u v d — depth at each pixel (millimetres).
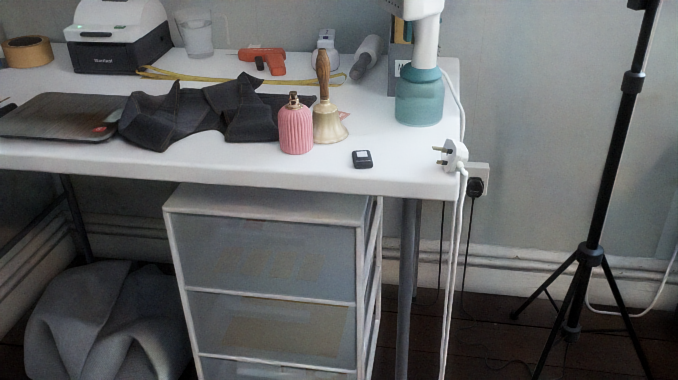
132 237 1906
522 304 1621
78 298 1569
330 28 1430
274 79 1313
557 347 1601
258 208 1119
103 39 1306
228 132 1034
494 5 1371
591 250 1281
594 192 1576
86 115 1108
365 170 954
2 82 1325
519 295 1768
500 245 1713
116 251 1950
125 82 1313
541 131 1511
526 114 1494
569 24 1365
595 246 1276
